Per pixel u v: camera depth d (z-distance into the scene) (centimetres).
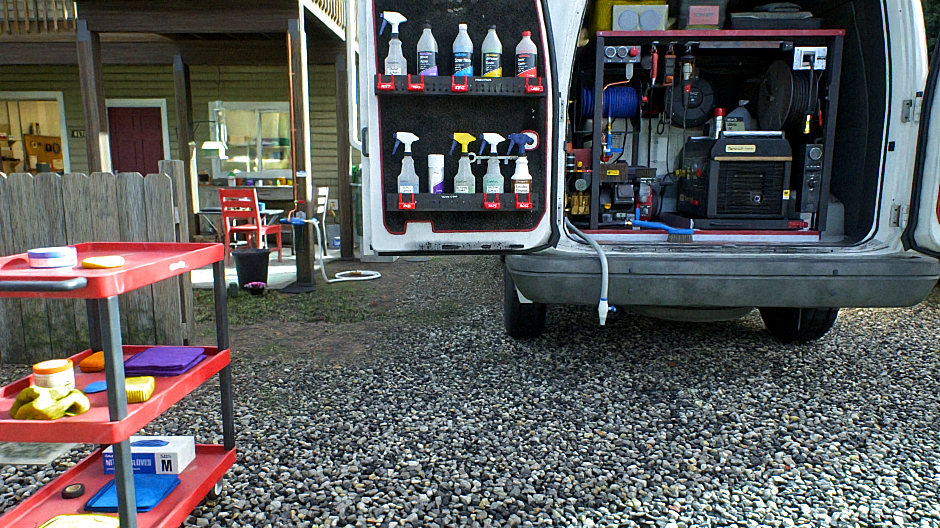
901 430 265.2
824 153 311.0
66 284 131.8
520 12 260.7
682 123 356.7
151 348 199.1
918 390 315.2
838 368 348.4
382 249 271.0
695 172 342.6
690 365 352.6
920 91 273.2
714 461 235.2
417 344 394.4
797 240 316.0
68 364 171.3
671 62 313.4
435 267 702.4
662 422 271.7
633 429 266.9
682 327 436.9
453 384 320.4
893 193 287.8
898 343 399.9
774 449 244.8
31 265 165.8
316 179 920.4
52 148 1333.6
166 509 175.7
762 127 344.4
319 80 898.0
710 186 319.5
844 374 338.5
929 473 227.7
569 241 298.6
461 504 204.0
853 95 333.3
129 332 325.5
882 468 230.4
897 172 286.1
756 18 305.7
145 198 312.7
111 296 140.3
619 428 265.2
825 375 336.6
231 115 1521.7
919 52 274.7
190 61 727.1
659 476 222.7
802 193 315.4
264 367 344.8
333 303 517.7
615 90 325.3
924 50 275.9
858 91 328.4
